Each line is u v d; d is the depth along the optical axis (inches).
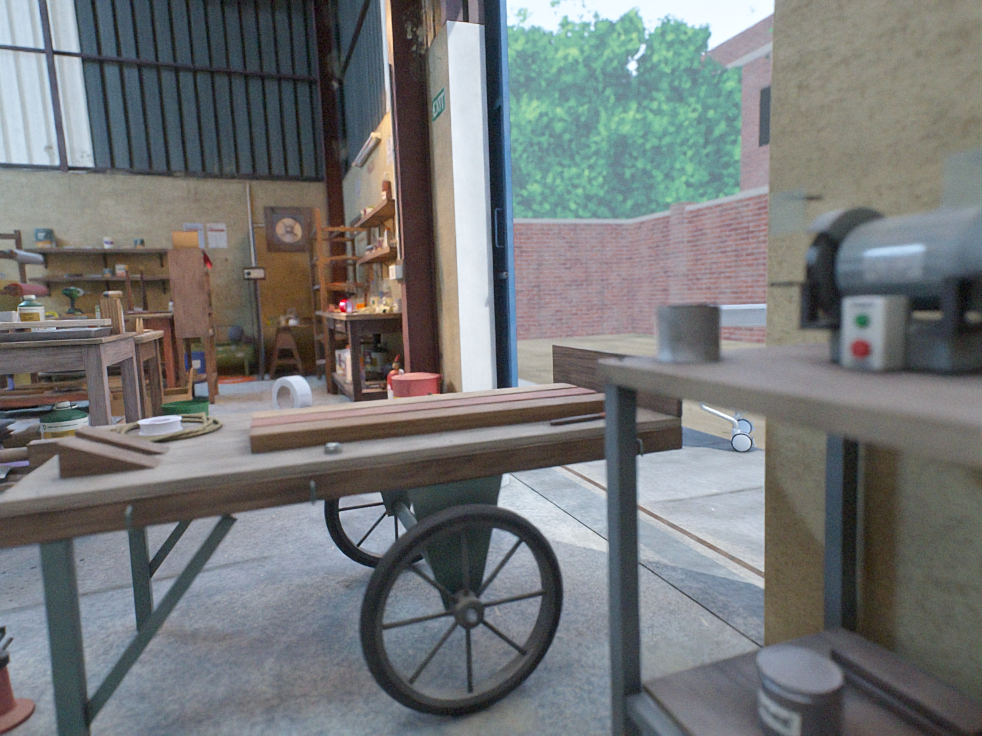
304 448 52.46
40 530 42.06
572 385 72.18
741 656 44.85
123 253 291.02
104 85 287.23
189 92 298.09
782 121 53.60
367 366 226.26
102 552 90.62
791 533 55.85
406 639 64.05
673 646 61.21
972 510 41.56
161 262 295.20
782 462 56.17
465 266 144.67
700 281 427.49
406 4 156.20
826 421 24.48
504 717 51.85
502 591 73.51
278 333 288.05
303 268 319.13
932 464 43.71
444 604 52.84
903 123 43.98
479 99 142.28
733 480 112.71
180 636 66.69
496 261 154.29
